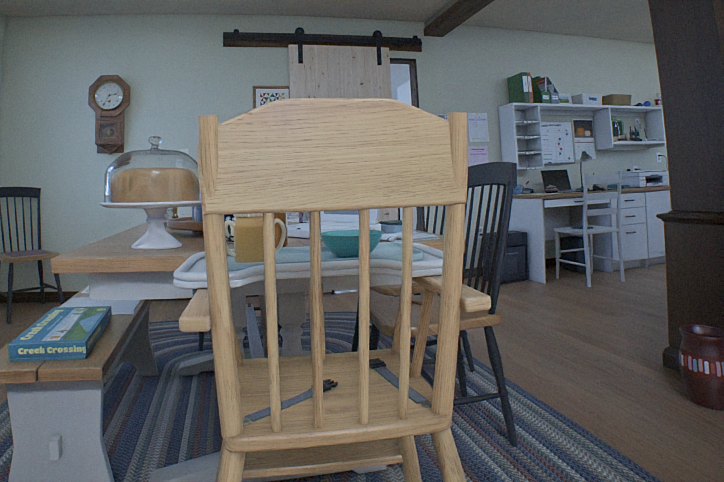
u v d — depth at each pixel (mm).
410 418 575
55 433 1110
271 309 544
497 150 4368
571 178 4511
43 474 1092
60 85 3669
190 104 3865
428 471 1271
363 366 563
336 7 3936
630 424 1425
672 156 1856
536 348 2239
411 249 563
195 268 790
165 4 3680
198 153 532
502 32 4506
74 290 3542
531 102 4186
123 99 3663
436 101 4290
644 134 4767
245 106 3952
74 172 3631
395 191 554
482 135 4348
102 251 1040
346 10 4011
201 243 1206
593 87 4675
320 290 553
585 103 4361
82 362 1080
